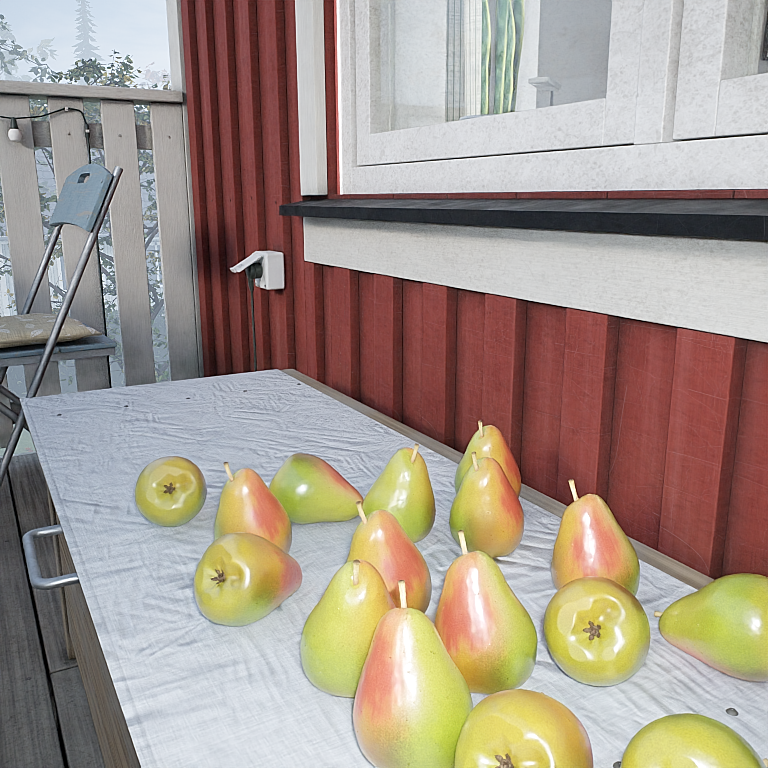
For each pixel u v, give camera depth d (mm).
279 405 1211
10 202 2159
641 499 903
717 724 373
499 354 1077
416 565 570
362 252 1407
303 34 1508
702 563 808
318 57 1487
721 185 789
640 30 868
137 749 457
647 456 887
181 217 2396
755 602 490
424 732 411
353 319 1492
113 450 998
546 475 1052
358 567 474
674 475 827
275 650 556
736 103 774
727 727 376
